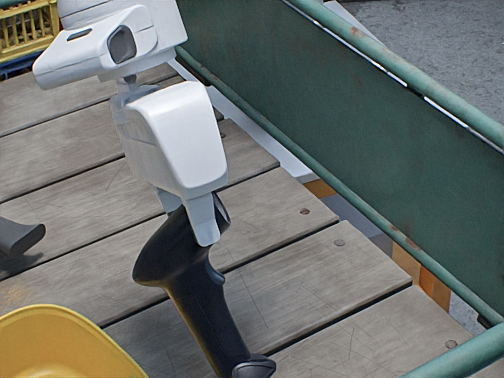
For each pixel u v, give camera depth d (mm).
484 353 763
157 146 760
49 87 780
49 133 1398
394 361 1070
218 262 1192
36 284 1172
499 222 1033
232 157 1347
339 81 1190
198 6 1427
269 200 1276
